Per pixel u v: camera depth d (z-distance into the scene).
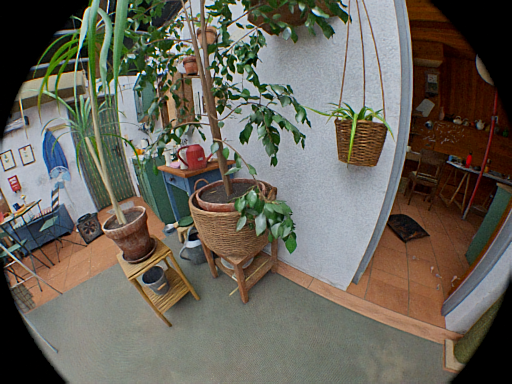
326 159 0.684
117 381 0.330
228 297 0.907
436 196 1.983
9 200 0.726
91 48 0.144
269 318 0.768
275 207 0.480
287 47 0.552
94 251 1.217
